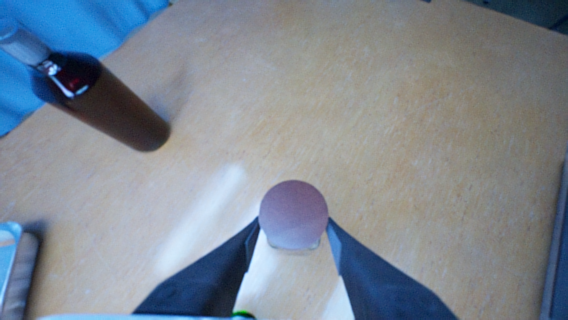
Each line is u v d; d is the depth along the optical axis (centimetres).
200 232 34.2
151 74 46.5
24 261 31.1
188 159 39.0
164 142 40.3
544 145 39.9
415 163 38.6
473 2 187.2
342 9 54.4
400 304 5.7
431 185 37.1
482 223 34.7
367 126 41.5
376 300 6.2
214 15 53.6
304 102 43.7
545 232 34.1
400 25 52.2
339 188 36.9
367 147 39.8
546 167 38.3
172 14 53.8
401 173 37.9
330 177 37.6
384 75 46.3
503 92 44.5
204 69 47.0
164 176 37.7
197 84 45.4
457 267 32.3
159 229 34.4
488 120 42.0
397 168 38.3
